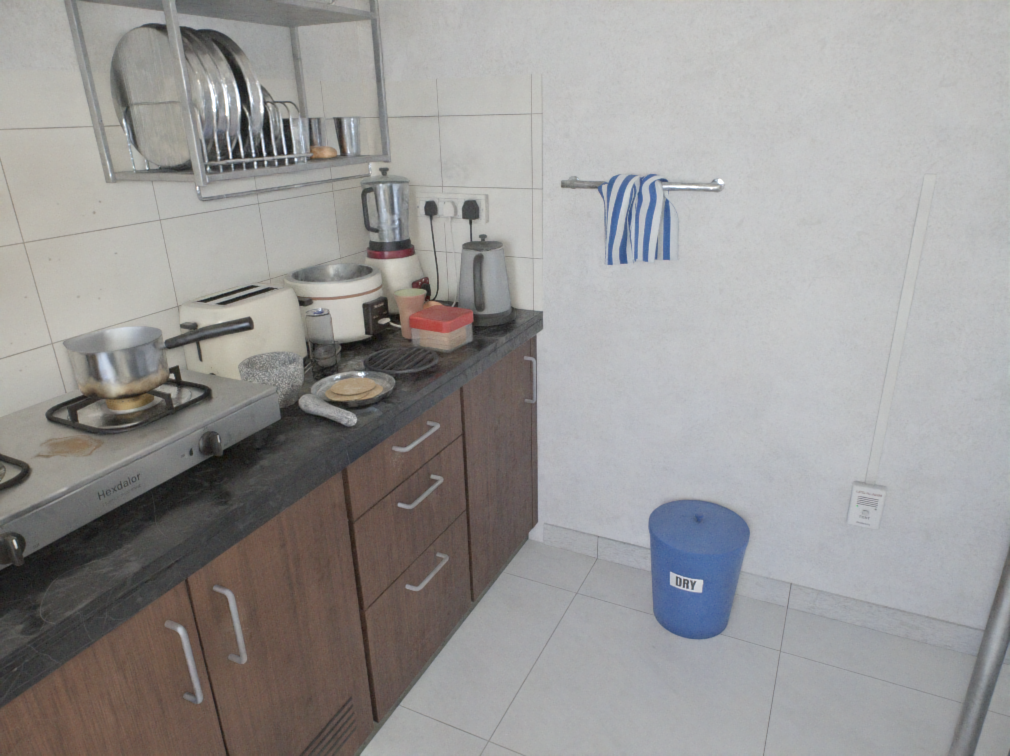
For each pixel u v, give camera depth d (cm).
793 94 161.4
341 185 207.5
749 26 160.6
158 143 138.2
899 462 179.3
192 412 118.8
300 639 130.4
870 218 163.2
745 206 174.4
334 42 197.2
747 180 172.1
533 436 223.1
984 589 180.8
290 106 184.7
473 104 196.2
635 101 177.4
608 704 174.9
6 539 87.6
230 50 137.9
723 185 174.4
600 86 179.9
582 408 215.5
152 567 95.5
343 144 176.8
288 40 181.7
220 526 105.6
